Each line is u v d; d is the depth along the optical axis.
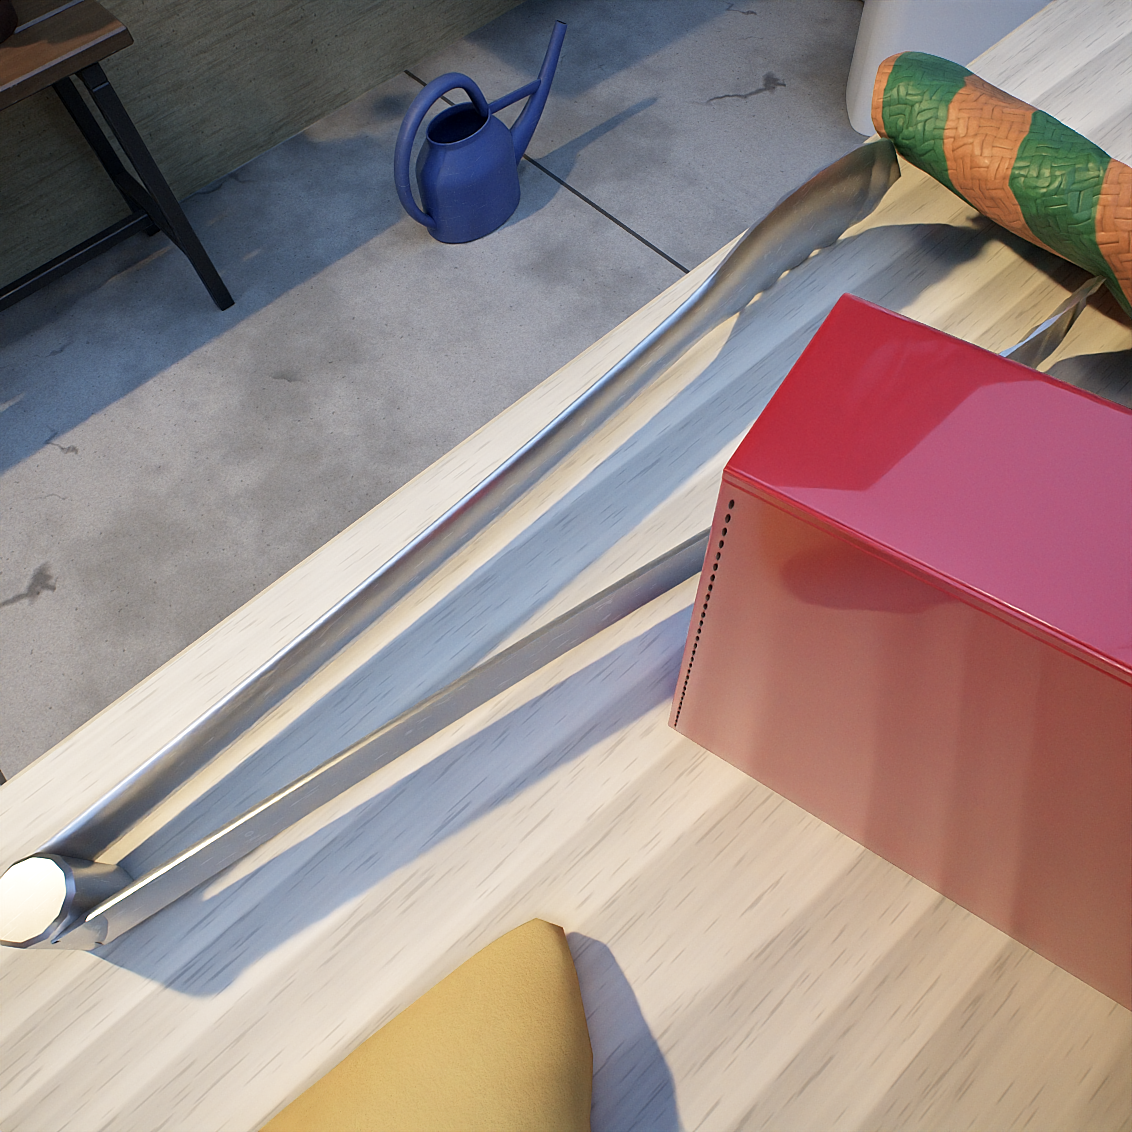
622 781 0.167
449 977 0.145
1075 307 0.199
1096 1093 0.140
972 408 0.084
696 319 0.198
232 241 1.396
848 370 0.087
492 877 0.160
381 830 0.166
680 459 0.202
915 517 0.078
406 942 0.156
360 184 1.444
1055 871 0.113
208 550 1.125
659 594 0.180
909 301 0.221
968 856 0.128
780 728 0.131
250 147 1.475
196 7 1.267
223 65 1.351
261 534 1.132
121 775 0.173
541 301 1.298
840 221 0.220
